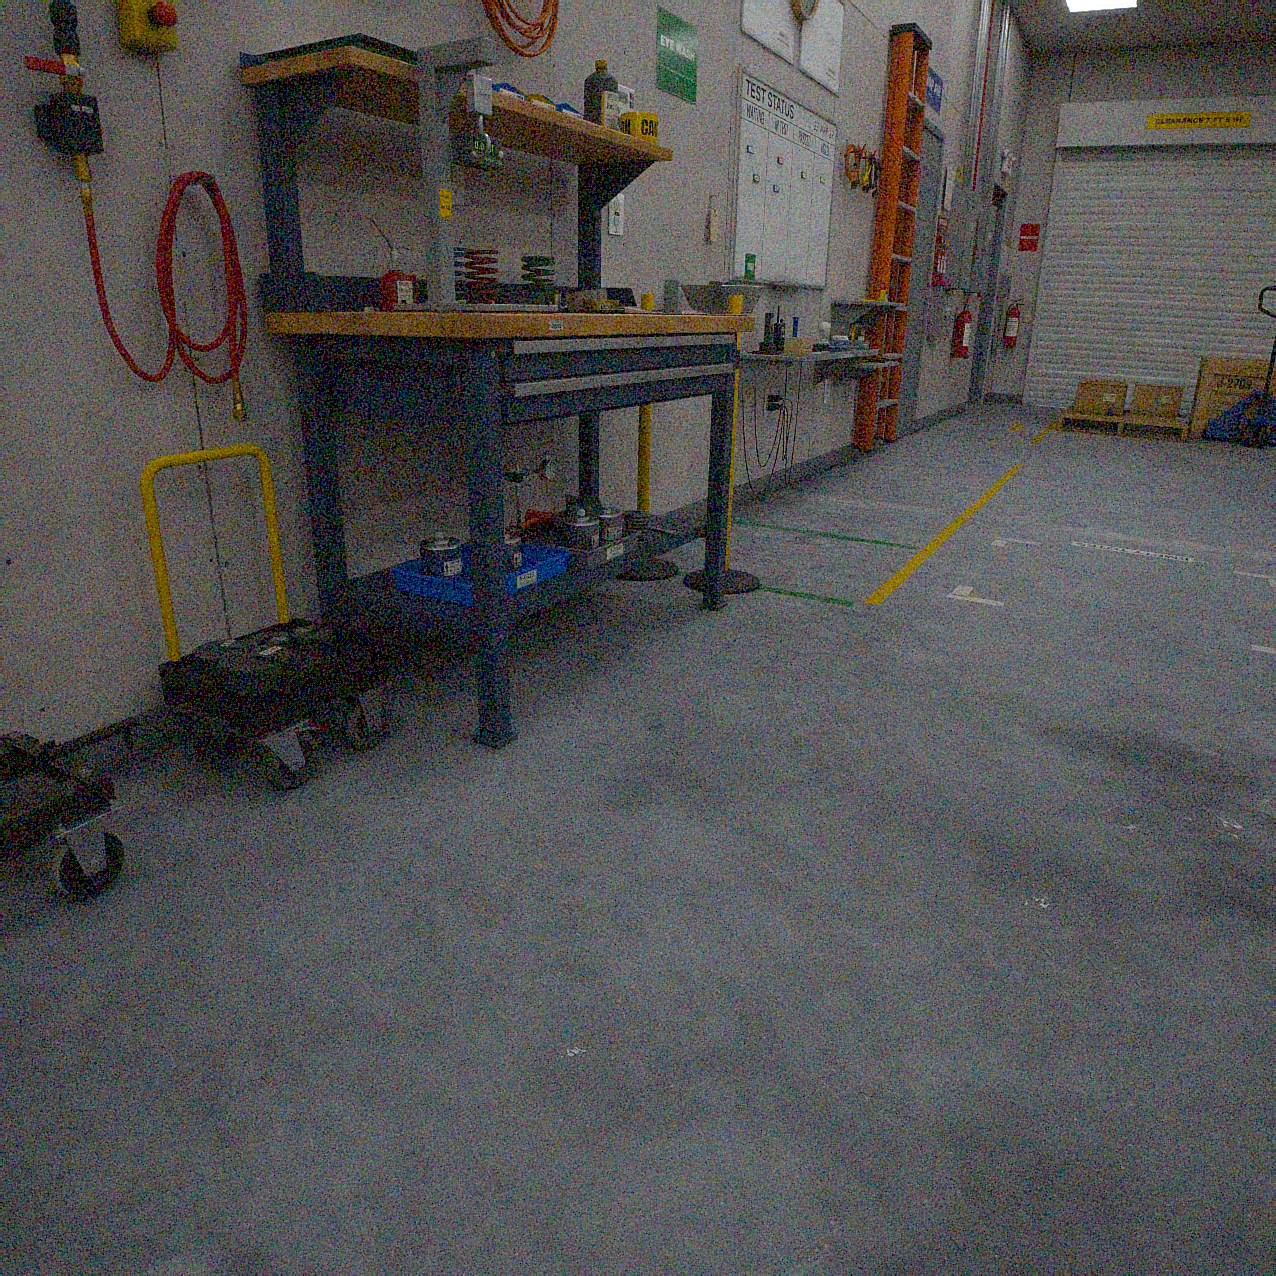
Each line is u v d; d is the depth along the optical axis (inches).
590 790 66.41
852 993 46.75
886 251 201.29
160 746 69.95
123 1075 40.23
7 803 54.94
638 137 92.24
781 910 53.36
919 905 53.92
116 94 57.21
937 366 286.66
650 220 118.94
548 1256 32.96
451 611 73.26
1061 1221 34.31
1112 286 350.96
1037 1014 45.27
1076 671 90.37
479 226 90.62
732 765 70.46
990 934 51.35
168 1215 33.79
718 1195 35.56
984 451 239.48
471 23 83.75
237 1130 37.76
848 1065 42.12
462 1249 33.11
